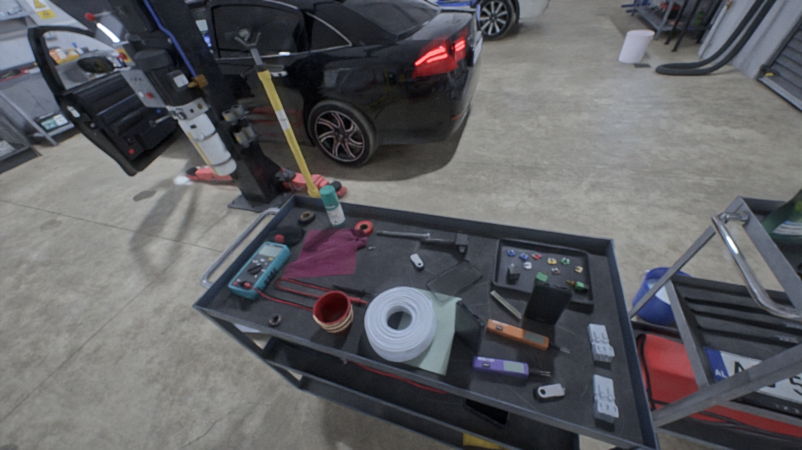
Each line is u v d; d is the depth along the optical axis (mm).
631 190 2250
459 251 850
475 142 3012
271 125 2887
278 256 873
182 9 1702
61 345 1800
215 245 2305
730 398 792
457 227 940
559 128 3034
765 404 814
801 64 2850
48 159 3865
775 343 936
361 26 2162
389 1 3124
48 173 3561
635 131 2839
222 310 807
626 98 3356
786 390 845
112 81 2490
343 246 917
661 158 2494
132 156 2566
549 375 595
